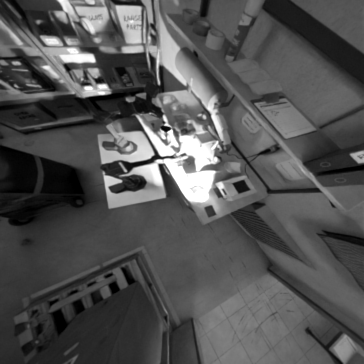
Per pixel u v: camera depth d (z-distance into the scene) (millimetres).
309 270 1027
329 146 480
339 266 766
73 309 1084
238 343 1275
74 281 1242
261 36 531
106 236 1414
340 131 470
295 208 832
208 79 709
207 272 1446
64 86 1385
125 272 1329
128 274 1327
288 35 461
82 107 1632
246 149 950
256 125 768
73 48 1029
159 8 996
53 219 1391
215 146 1002
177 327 1243
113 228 1452
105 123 567
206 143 932
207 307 1335
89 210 1477
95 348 710
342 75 403
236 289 1433
